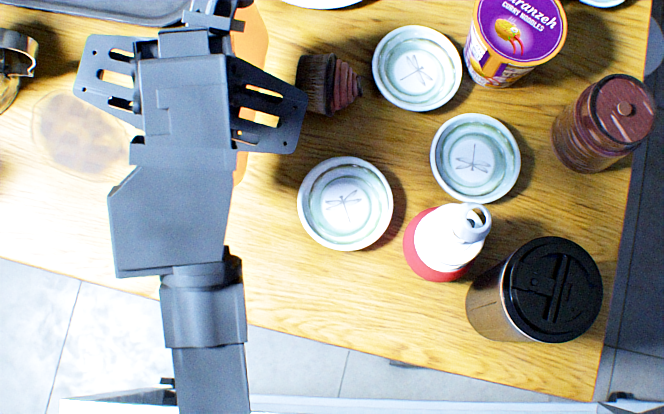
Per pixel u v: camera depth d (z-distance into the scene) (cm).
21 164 82.0
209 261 42.1
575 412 153.9
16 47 72.7
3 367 167.6
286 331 80.8
